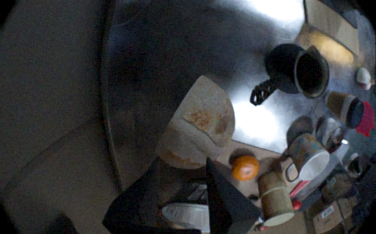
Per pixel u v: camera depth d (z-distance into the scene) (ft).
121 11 0.482
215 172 0.337
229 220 0.192
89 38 0.484
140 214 0.208
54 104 0.405
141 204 0.223
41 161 0.329
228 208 0.212
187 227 1.125
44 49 0.249
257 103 0.376
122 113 0.879
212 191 0.320
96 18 0.452
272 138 0.840
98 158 0.859
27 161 0.233
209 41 0.702
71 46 0.396
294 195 1.019
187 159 0.705
